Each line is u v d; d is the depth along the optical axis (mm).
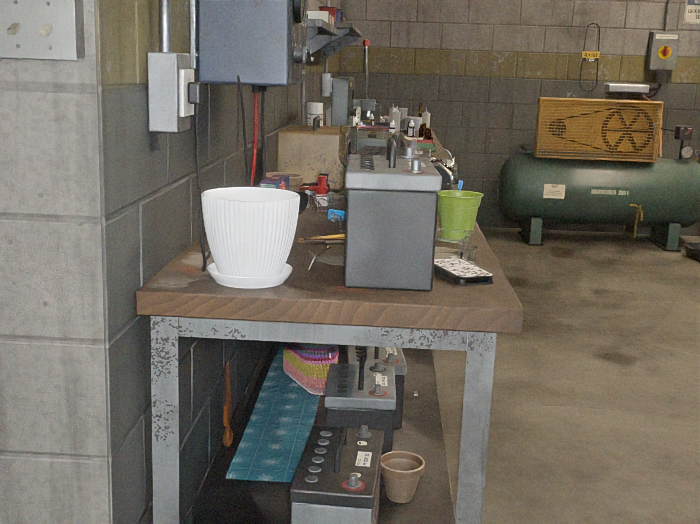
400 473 2111
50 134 1330
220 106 2241
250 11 1863
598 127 6392
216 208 1536
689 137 6428
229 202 1520
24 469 1459
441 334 1570
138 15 1491
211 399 2303
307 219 2168
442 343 1574
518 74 6887
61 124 1326
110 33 1347
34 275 1381
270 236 1547
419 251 1584
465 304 1524
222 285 1594
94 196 1348
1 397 1432
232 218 1528
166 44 1575
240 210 1520
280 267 1606
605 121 6322
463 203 2034
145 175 1574
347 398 2186
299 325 1580
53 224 1362
